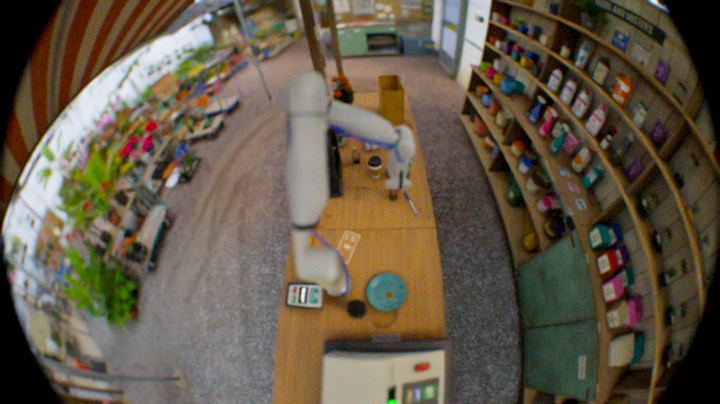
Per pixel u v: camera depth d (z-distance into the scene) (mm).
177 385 969
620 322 314
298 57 5172
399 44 4483
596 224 725
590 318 514
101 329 1036
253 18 7604
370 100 1454
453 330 1313
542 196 1324
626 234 526
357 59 4428
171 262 1803
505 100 1455
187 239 1976
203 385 1043
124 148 3431
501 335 1206
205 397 966
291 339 640
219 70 6049
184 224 2105
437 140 2478
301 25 6554
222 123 3297
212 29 5926
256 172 2452
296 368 575
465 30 2534
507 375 989
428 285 720
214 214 2146
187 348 1249
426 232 842
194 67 4615
